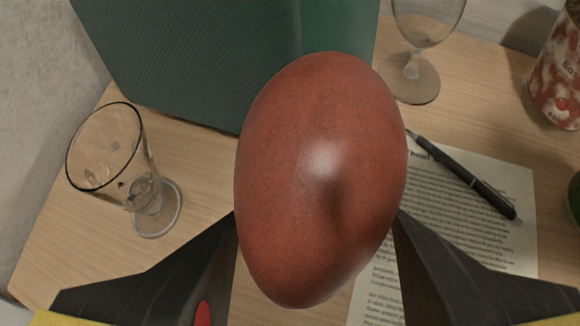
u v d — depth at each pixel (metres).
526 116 0.304
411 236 0.091
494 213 0.260
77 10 0.211
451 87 0.329
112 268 0.273
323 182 0.082
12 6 0.242
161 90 0.260
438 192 0.276
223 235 0.098
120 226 0.292
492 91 0.323
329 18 0.195
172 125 0.342
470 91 0.325
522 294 0.060
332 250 0.086
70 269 0.275
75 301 0.066
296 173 0.083
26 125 0.293
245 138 0.097
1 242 0.278
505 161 0.282
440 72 0.340
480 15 0.353
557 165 0.273
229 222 0.107
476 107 0.314
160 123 0.345
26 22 0.264
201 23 0.182
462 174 0.272
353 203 0.084
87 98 0.379
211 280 0.083
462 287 0.066
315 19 0.196
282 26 0.170
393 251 0.257
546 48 0.254
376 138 0.085
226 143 0.323
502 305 0.058
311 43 0.212
